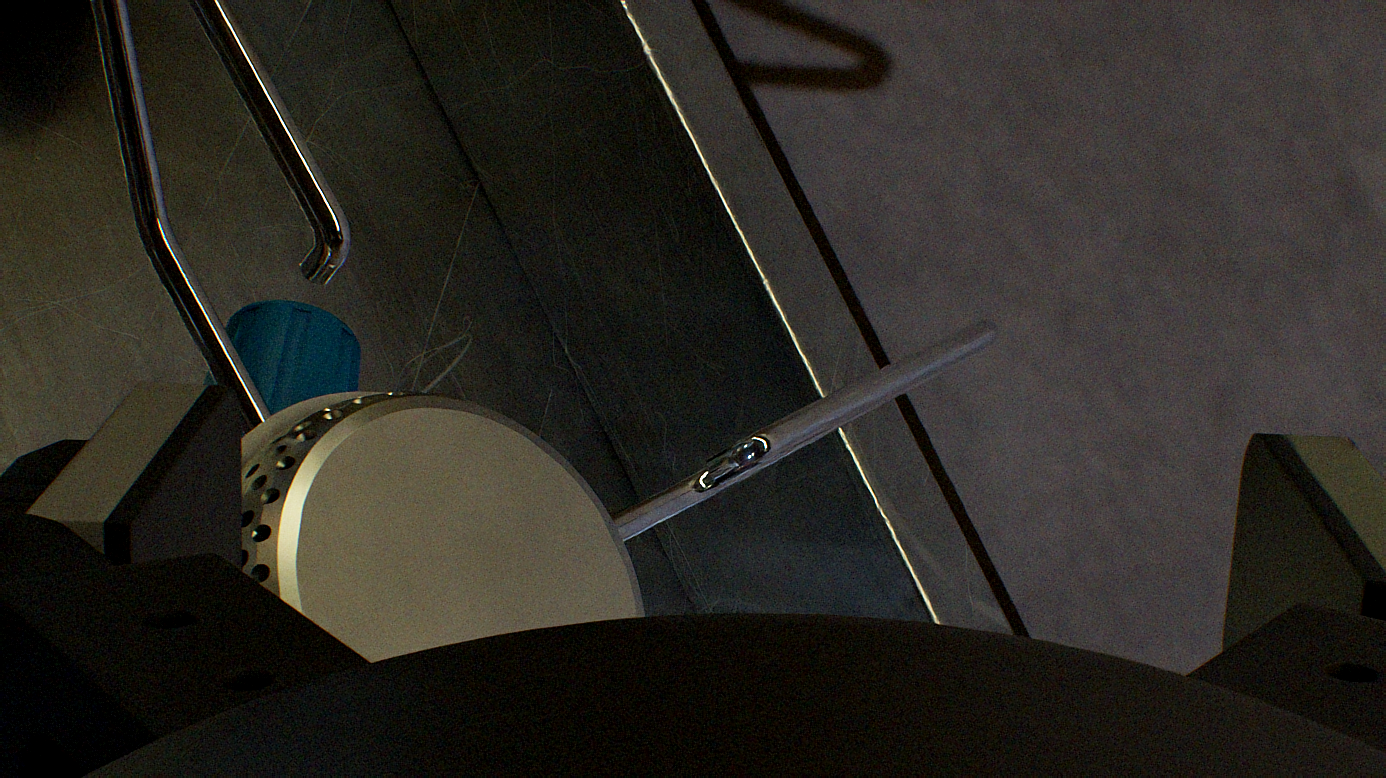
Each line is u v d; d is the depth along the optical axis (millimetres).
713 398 440
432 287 448
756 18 459
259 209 431
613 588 310
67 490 163
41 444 390
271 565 283
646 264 441
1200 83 404
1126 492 436
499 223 463
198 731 69
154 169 309
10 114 407
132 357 405
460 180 461
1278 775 64
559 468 311
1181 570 433
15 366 392
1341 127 390
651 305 443
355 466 293
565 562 307
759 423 435
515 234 460
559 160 448
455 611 294
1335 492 176
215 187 427
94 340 402
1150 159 414
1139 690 67
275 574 282
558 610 303
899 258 454
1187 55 404
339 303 434
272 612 126
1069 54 418
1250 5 394
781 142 464
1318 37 389
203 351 311
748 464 319
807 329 428
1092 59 416
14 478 179
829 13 448
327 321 371
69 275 403
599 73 436
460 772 60
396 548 292
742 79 466
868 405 334
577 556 308
